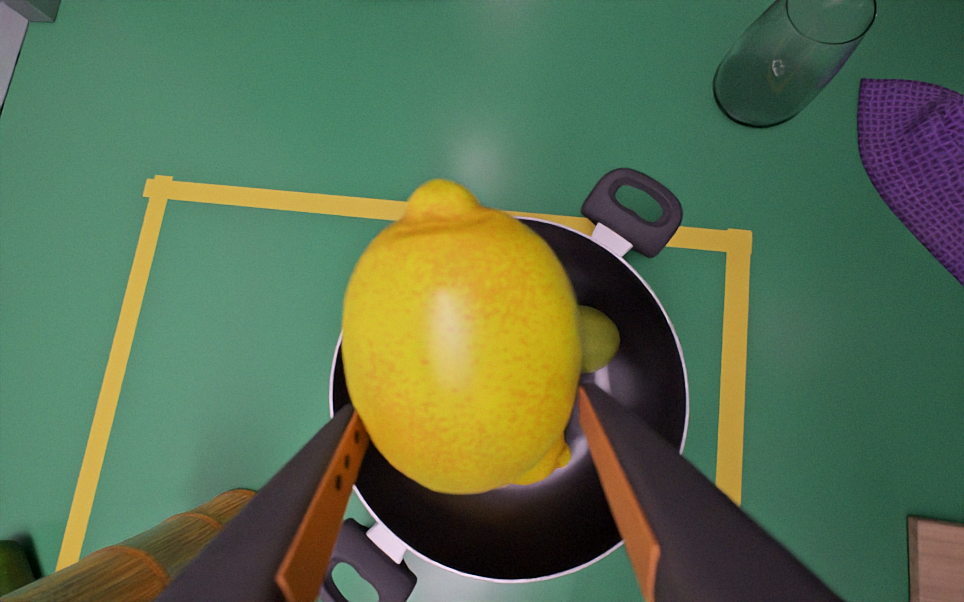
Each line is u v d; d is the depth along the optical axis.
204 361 0.421
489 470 0.107
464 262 0.096
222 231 0.441
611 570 0.359
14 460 0.422
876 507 0.349
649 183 0.316
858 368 0.367
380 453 0.359
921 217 0.379
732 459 0.364
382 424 0.107
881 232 0.383
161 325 0.431
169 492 0.403
